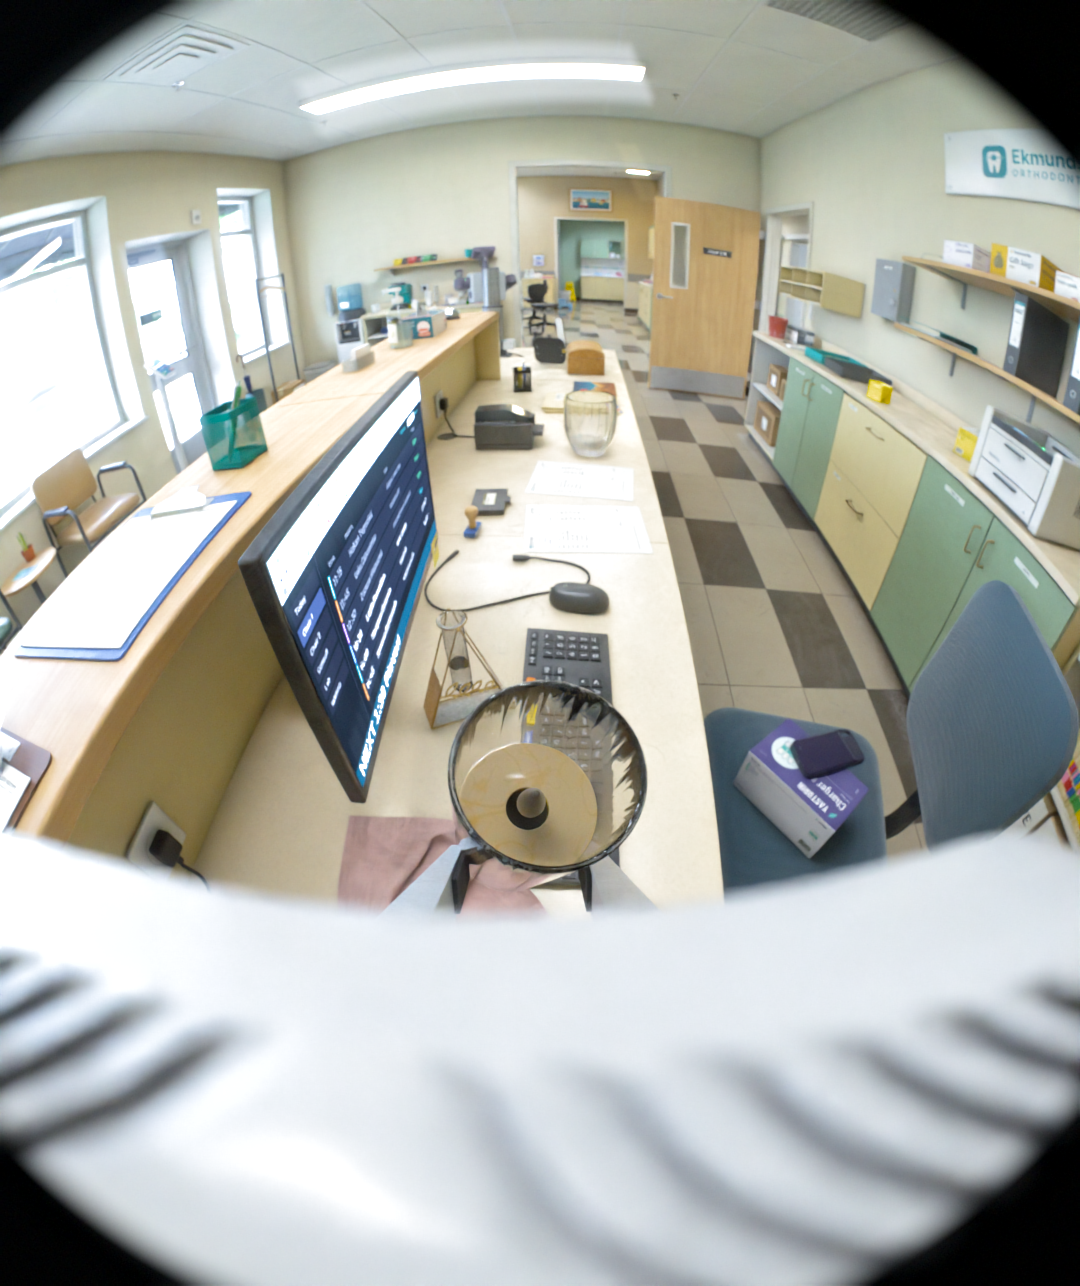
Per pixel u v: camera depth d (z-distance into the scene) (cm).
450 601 96.2
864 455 187.1
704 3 77.5
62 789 26.4
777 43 97.7
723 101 208.4
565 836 17.7
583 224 1120.4
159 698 51.8
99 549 53.6
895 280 167.8
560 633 86.3
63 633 39.4
